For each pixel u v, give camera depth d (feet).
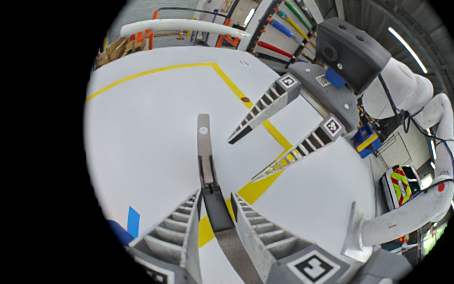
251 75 1.562
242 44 5.677
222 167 0.562
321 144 0.329
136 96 0.361
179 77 0.763
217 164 0.556
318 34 0.243
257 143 0.816
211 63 1.229
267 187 0.624
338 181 0.998
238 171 0.600
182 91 0.701
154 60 0.637
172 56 0.873
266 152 0.805
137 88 0.383
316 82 0.380
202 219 0.319
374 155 14.501
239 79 1.302
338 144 1.578
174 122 0.527
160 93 0.545
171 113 0.542
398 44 4.524
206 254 0.197
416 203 0.230
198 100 0.753
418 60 2.672
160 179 0.300
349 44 0.189
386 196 5.543
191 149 0.512
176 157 0.427
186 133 0.546
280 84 0.399
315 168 0.957
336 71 0.316
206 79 0.967
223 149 0.638
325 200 0.754
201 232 0.270
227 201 0.451
